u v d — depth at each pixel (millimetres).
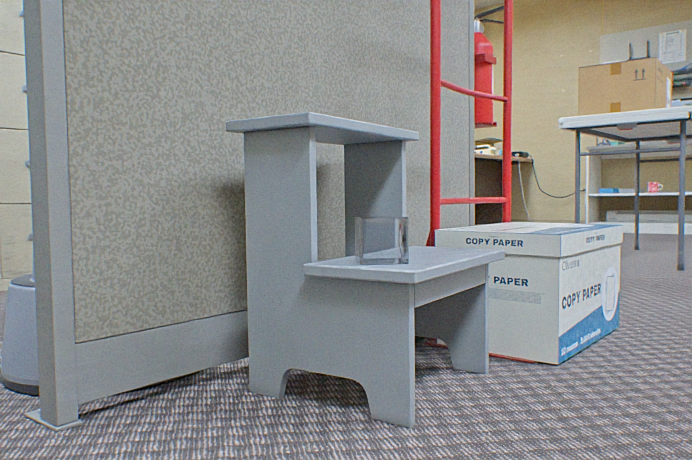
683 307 1888
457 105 1904
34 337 1121
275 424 960
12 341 1152
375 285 957
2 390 1153
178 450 866
